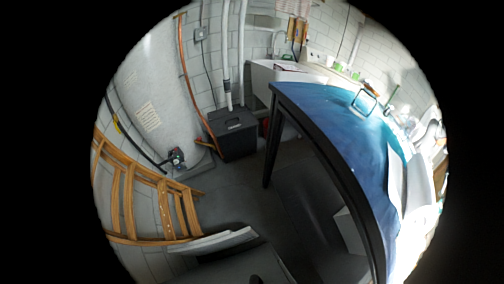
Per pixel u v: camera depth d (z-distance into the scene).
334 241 0.615
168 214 0.382
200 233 0.555
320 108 0.216
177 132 0.576
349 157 0.151
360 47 0.638
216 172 1.067
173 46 0.179
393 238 0.075
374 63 0.656
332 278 0.435
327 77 0.645
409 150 0.266
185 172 0.899
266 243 0.735
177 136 0.592
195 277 0.270
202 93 0.836
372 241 0.108
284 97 0.237
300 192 0.807
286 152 1.272
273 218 0.905
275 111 0.325
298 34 0.574
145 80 0.170
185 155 0.750
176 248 0.366
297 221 0.696
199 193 0.855
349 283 0.361
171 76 0.317
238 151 1.060
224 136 0.814
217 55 0.581
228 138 0.854
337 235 0.639
